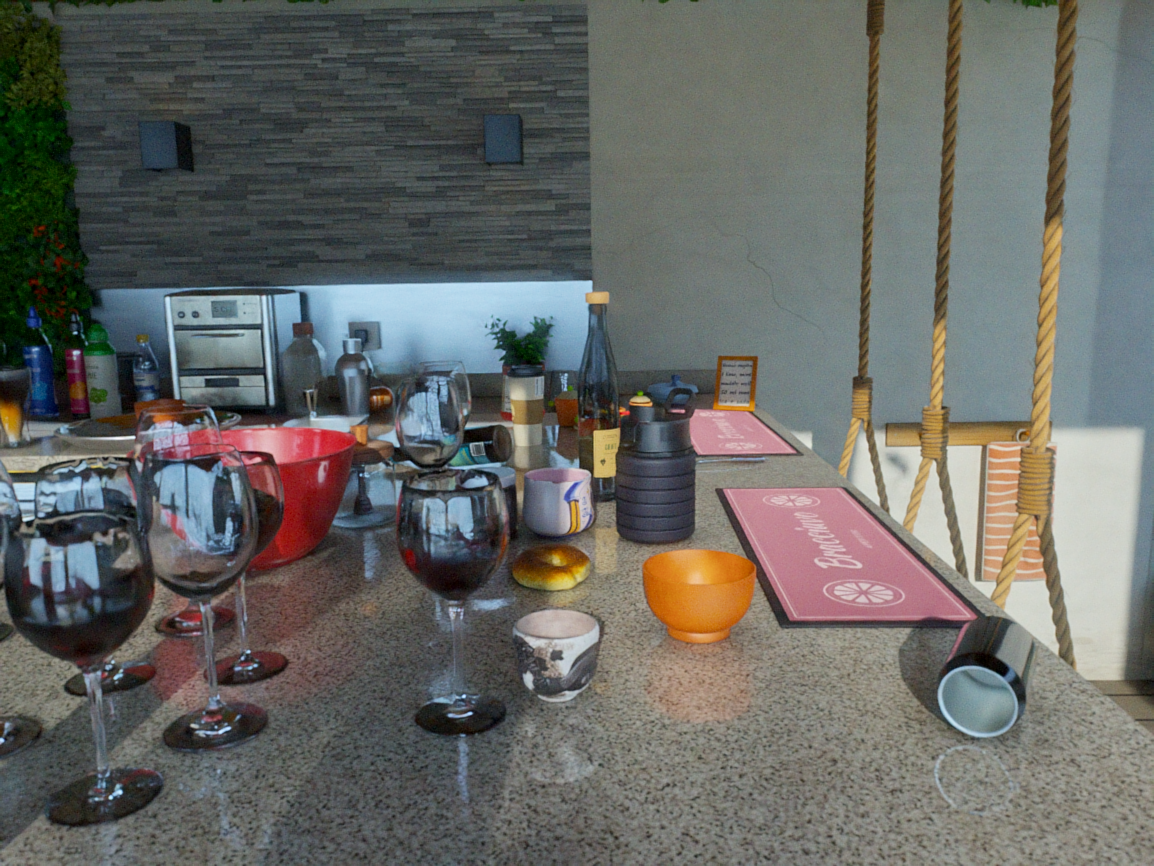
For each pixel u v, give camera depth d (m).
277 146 2.691
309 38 2.641
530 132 2.671
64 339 2.815
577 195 2.699
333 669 0.889
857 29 2.635
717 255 2.748
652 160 2.705
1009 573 1.402
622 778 0.690
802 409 2.822
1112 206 2.706
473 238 2.726
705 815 0.641
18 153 2.683
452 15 2.623
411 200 2.712
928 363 2.792
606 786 0.680
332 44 2.639
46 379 2.485
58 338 2.815
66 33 2.650
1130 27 2.623
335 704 0.817
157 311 2.796
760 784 0.679
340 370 2.365
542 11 2.612
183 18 2.639
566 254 2.724
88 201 2.727
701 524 1.369
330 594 1.098
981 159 2.689
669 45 2.650
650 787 0.677
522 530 1.354
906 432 2.810
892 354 2.789
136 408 2.230
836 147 2.690
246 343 2.489
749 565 0.966
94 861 0.604
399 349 2.803
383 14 2.625
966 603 1.023
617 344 2.797
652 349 2.798
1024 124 2.671
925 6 2.622
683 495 1.262
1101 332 2.768
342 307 2.784
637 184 2.717
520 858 0.598
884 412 2.819
